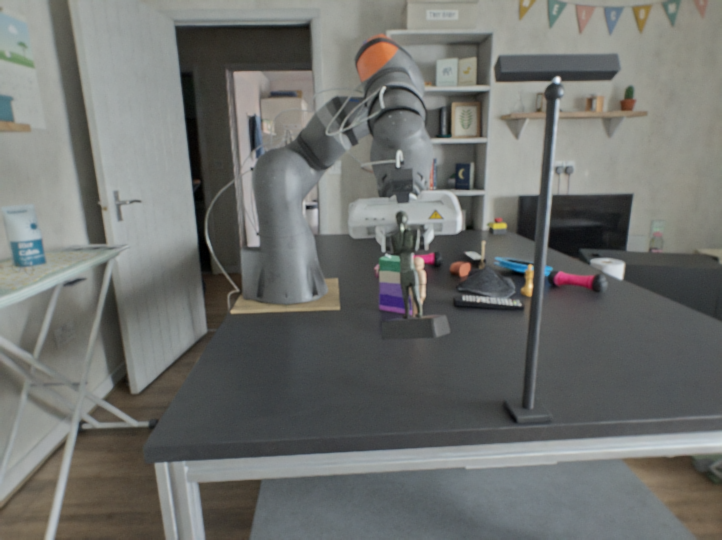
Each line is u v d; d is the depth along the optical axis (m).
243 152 4.846
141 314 2.474
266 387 0.883
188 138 6.945
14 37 1.832
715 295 2.187
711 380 0.880
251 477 0.746
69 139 2.197
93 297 2.372
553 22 2.851
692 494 1.681
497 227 2.454
